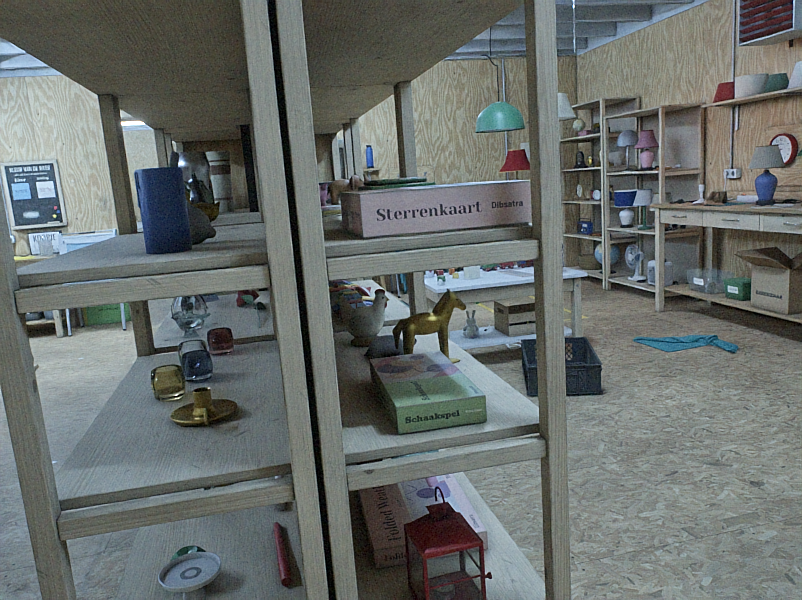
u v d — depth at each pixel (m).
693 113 5.422
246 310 2.224
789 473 2.487
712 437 2.856
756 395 3.312
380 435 1.045
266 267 0.884
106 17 0.914
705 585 1.874
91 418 3.720
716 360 3.926
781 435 2.825
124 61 1.214
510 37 6.192
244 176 3.244
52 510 0.871
